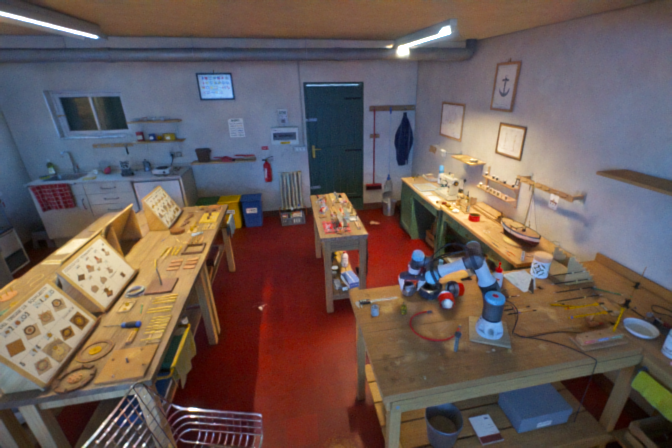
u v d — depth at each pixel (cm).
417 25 252.8
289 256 418.6
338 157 530.1
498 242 268.6
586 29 222.3
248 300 334.3
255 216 499.5
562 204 255.1
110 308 194.8
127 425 176.0
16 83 409.9
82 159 456.9
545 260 204.0
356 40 331.7
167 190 439.6
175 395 232.9
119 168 469.3
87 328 174.4
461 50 335.0
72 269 185.2
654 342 157.3
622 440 176.0
